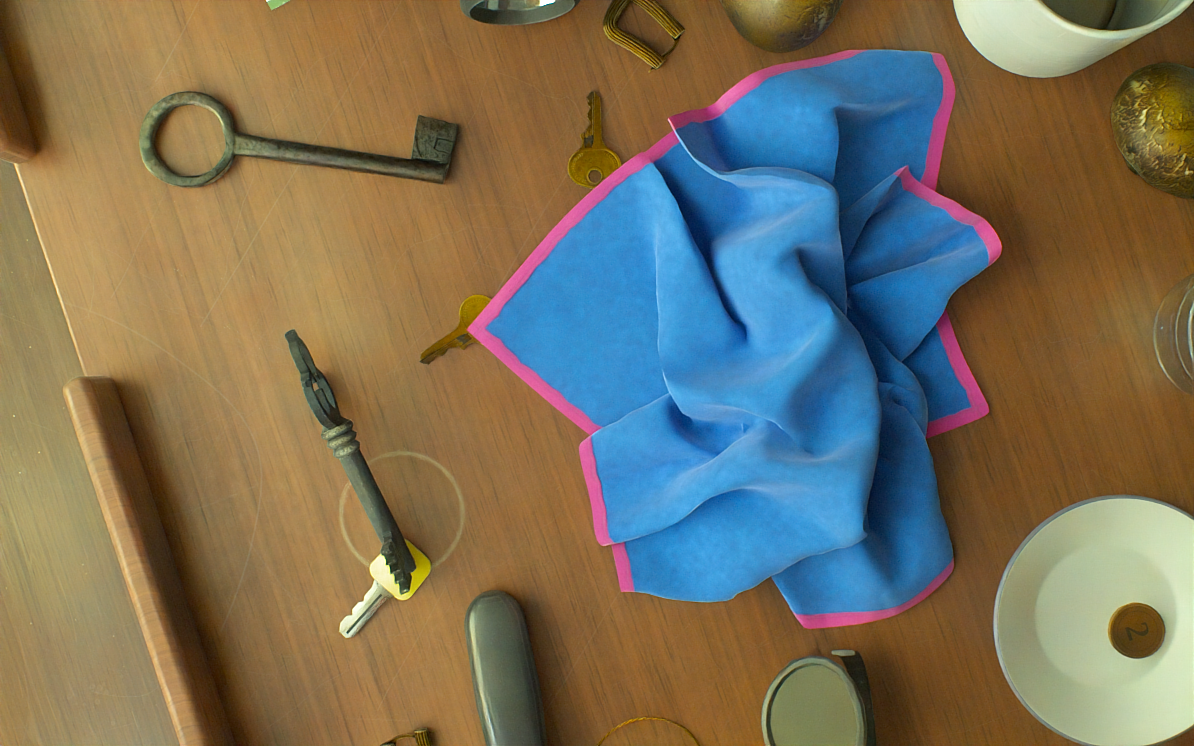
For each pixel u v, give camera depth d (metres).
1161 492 0.602
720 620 0.602
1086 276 0.602
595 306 0.601
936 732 0.602
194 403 0.602
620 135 0.602
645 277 0.601
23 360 1.462
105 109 0.602
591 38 0.602
